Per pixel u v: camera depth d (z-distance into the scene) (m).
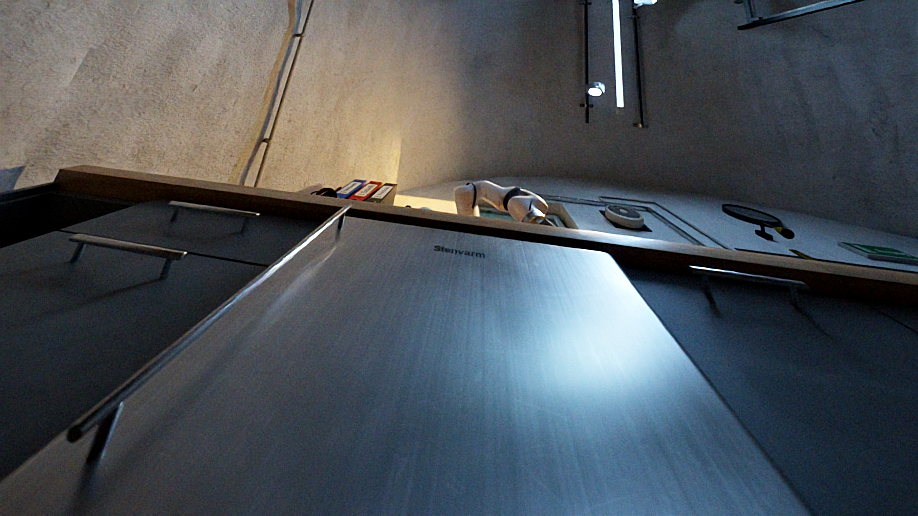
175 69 0.891
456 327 0.284
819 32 2.124
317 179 1.391
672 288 0.412
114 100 0.770
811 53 2.122
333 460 0.177
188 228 0.477
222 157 1.033
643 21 2.740
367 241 0.429
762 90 2.212
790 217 1.830
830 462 0.217
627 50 2.699
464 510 0.160
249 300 0.299
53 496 0.154
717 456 0.194
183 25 0.907
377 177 1.679
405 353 0.252
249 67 1.116
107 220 0.484
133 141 0.808
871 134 1.835
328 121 1.454
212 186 0.596
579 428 0.204
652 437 0.202
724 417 0.219
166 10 0.859
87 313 0.300
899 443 0.233
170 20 0.871
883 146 1.792
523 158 2.365
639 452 0.193
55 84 0.666
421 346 0.260
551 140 2.477
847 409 0.257
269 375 0.225
